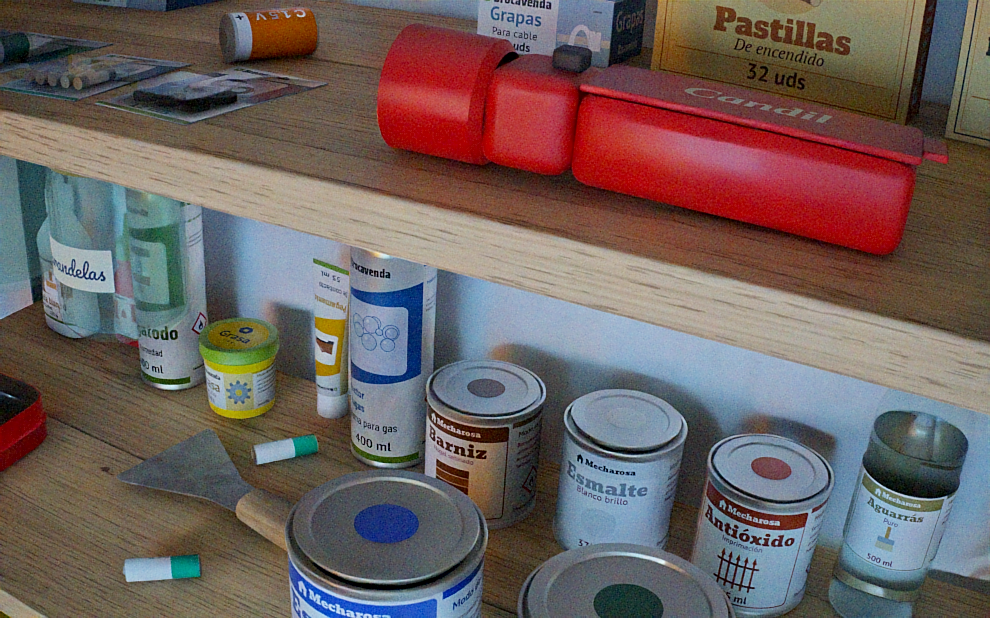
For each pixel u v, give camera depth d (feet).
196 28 2.104
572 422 2.288
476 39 1.257
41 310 3.244
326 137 1.408
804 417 2.358
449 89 1.229
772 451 2.201
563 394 2.645
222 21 1.795
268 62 1.822
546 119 1.203
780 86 1.797
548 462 2.659
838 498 2.390
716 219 1.203
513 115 1.217
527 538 2.367
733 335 1.061
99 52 1.869
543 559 2.300
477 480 2.329
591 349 2.559
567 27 1.926
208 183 1.322
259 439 2.665
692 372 2.453
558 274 1.131
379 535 1.721
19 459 2.483
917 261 1.127
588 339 2.553
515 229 1.138
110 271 1.639
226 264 3.039
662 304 1.086
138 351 3.043
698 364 2.438
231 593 2.119
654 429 2.240
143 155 1.361
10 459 2.443
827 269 1.085
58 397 2.769
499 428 2.275
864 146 1.075
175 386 2.851
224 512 2.372
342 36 2.069
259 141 1.377
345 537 1.711
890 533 2.001
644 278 1.085
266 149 1.345
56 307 3.053
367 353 2.464
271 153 1.330
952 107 1.638
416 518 1.771
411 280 2.383
